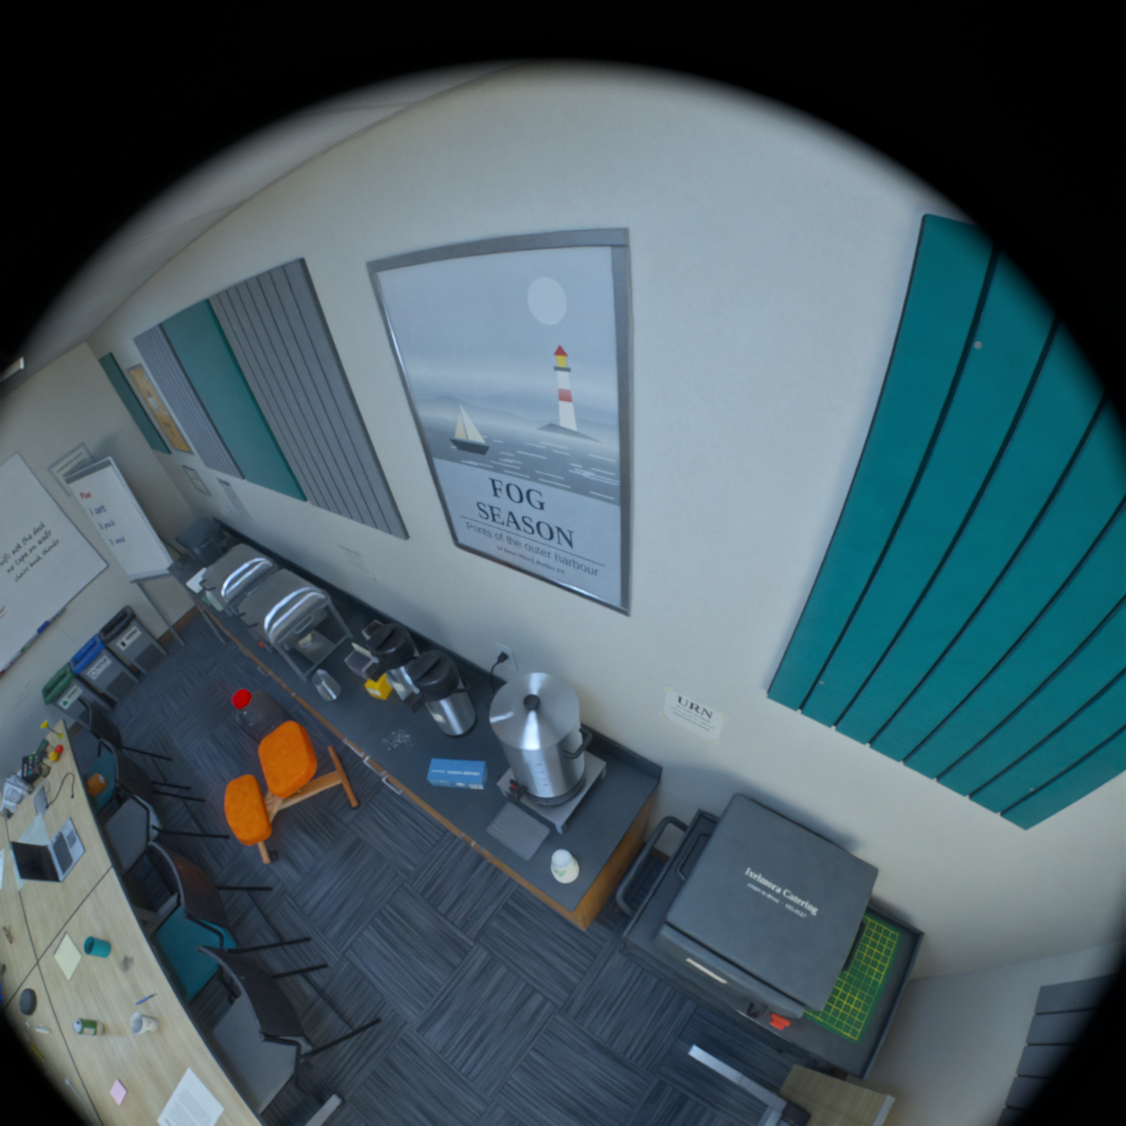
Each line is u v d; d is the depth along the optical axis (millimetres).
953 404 358
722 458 609
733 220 365
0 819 1877
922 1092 968
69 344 1599
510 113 361
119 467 2734
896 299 332
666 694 1141
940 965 1222
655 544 812
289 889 2280
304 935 2127
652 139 330
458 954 2023
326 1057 1771
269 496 1887
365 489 1271
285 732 2249
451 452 943
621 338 546
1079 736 473
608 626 1087
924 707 652
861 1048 956
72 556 2692
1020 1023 781
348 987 1964
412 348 770
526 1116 1585
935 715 646
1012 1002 857
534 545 1017
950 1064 940
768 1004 903
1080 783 510
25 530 2301
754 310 433
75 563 2734
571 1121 1557
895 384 386
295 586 1836
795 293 391
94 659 2993
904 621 589
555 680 1202
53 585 2640
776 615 754
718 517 688
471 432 862
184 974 1609
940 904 1003
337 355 903
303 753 2154
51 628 2746
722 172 328
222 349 1136
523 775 1262
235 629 2278
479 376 740
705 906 995
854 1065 935
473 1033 1810
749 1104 1498
